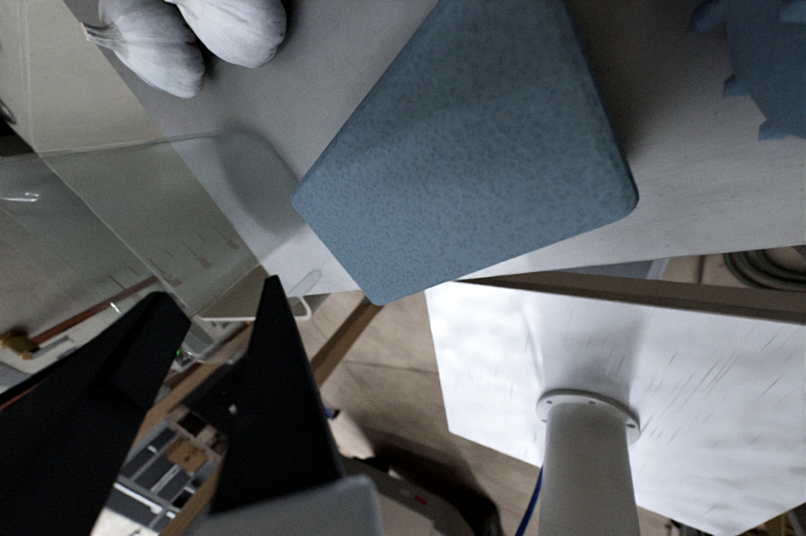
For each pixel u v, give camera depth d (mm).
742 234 123
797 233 115
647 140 118
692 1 93
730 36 75
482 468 2642
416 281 160
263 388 59
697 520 415
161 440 4502
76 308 672
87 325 719
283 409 55
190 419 3243
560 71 80
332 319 2189
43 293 612
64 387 59
